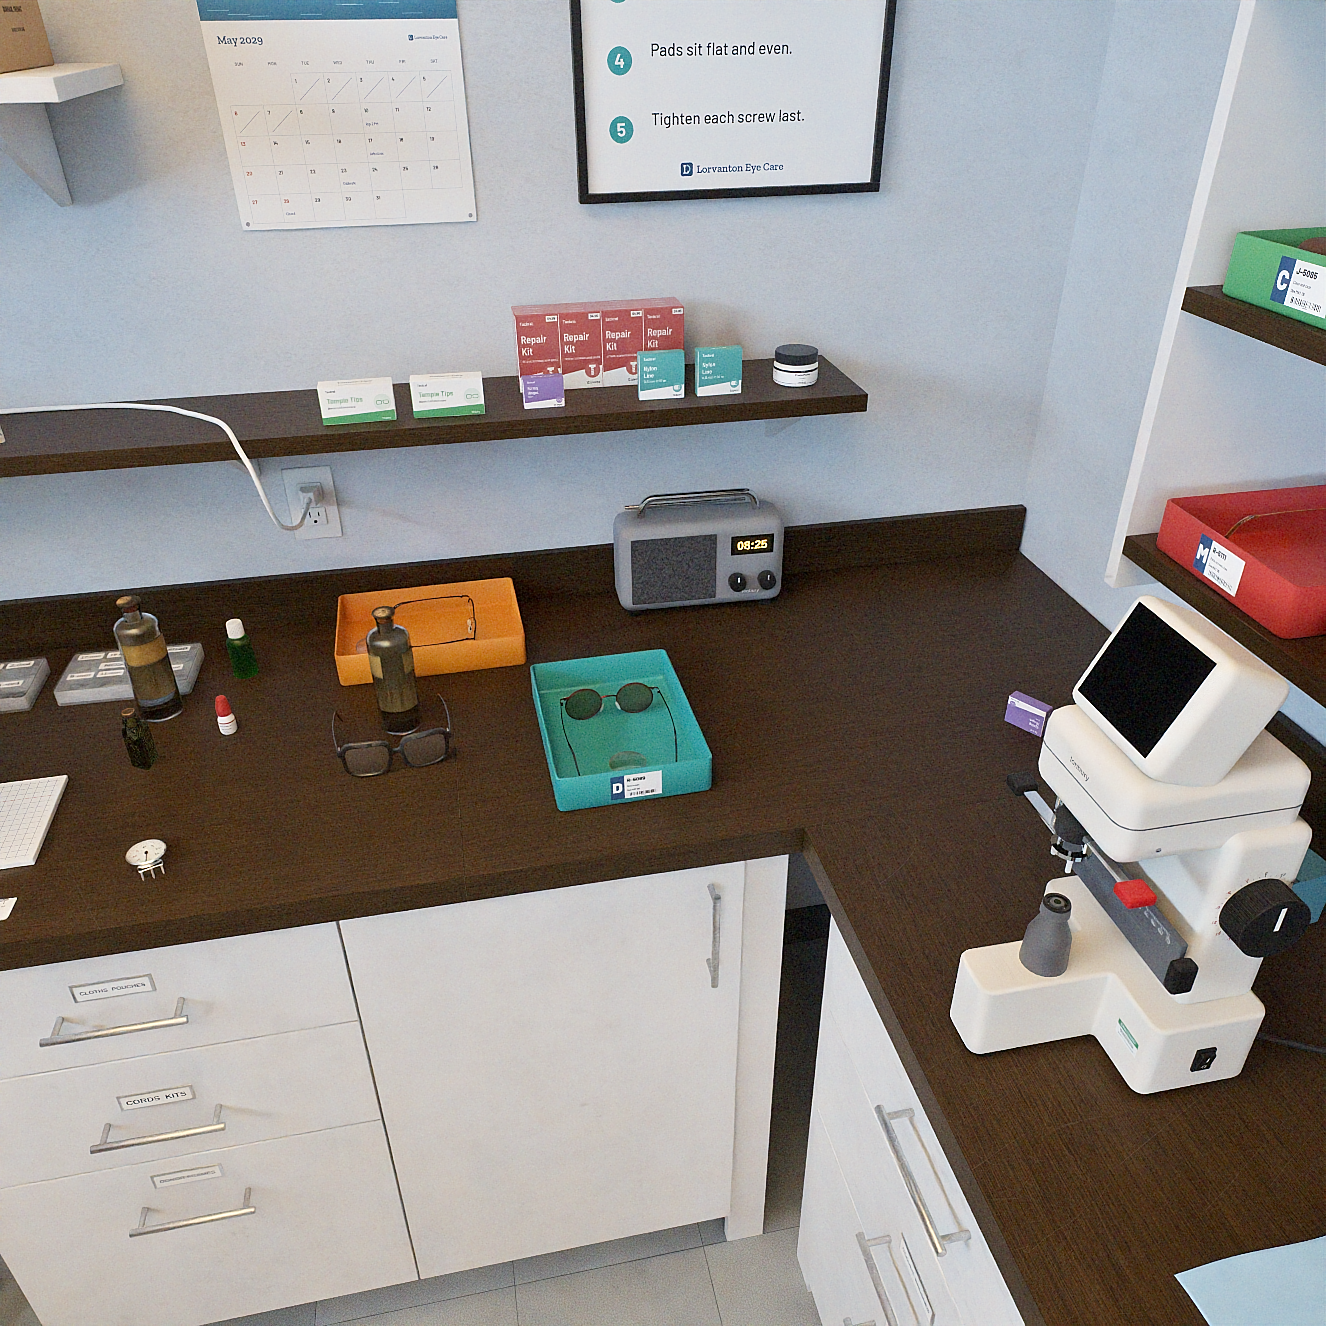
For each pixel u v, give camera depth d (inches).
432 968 50.54
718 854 49.06
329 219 55.27
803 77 56.05
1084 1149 35.44
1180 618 31.66
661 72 54.61
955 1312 40.45
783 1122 76.32
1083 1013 38.21
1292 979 41.48
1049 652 62.28
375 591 65.23
